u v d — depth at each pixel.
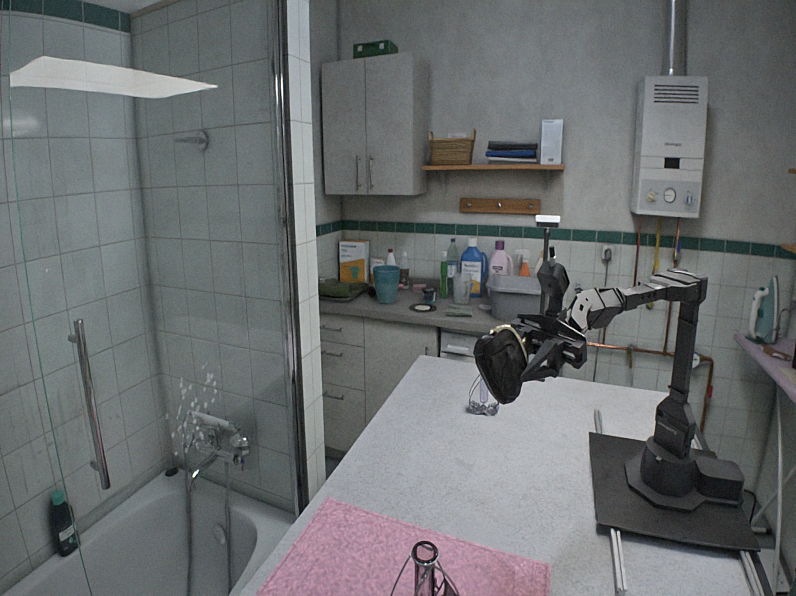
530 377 0.701
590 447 1.185
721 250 2.197
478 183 2.683
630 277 2.422
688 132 1.992
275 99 1.181
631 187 2.342
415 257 2.932
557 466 1.157
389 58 2.432
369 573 0.844
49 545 1.237
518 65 2.463
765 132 2.003
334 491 1.080
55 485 1.264
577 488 1.069
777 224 2.055
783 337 2.040
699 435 1.255
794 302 1.963
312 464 1.476
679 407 0.952
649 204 2.127
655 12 2.124
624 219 2.388
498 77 2.520
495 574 0.835
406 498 1.055
